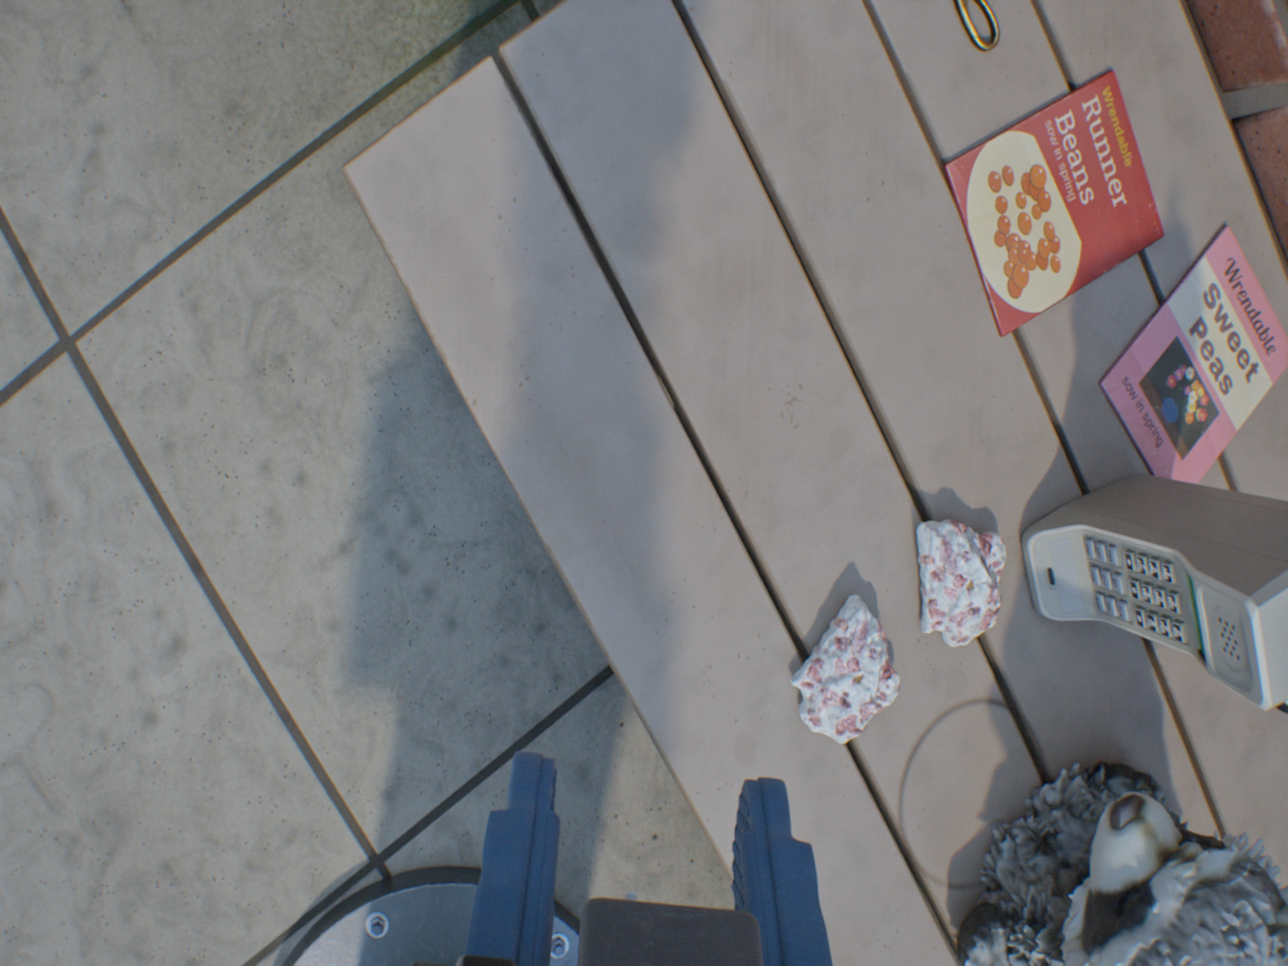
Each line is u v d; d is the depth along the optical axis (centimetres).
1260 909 48.2
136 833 125.2
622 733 137.9
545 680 135.1
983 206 61.3
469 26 126.3
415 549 130.1
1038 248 62.3
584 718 136.6
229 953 128.9
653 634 59.5
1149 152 63.9
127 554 122.5
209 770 126.7
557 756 136.3
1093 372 64.3
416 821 132.9
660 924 19.4
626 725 137.9
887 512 62.0
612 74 56.4
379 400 127.7
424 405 128.9
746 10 57.7
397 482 129.0
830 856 63.1
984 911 62.1
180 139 119.8
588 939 18.9
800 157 59.0
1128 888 51.7
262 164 122.2
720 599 60.2
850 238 60.1
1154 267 64.6
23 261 117.1
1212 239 65.5
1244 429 67.2
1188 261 65.2
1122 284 64.2
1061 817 63.3
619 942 18.9
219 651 125.9
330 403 126.4
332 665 129.0
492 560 132.3
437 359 128.8
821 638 61.7
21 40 114.7
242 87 120.9
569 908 138.3
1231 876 49.3
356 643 129.4
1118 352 64.5
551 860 25.5
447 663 132.1
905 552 62.4
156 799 125.5
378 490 128.5
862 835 63.4
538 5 127.7
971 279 61.9
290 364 125.0
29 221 116.7
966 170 60.8
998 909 62.3
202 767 126.5
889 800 63.6
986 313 62.3
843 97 59.3
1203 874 49.4
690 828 141.1
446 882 129.7
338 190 124.5
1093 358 64.2
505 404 56.6
